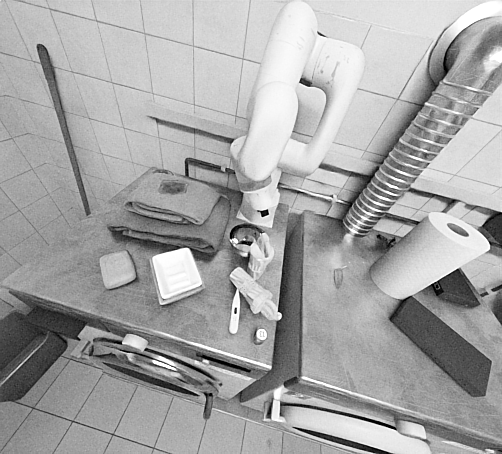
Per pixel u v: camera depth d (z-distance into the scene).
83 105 0.767
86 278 0.448
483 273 0.887
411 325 0.479
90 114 0.786
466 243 0.415
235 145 0.393
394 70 0.516
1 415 0.894
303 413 0.564
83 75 0.695
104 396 0.995
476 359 0.448
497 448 0.404
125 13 0.557
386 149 0.642
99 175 0.998
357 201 0.683
